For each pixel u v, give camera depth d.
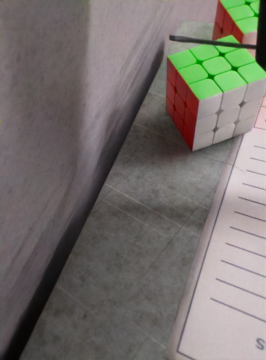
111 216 0.244
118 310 0.207
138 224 0.239
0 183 0.163
